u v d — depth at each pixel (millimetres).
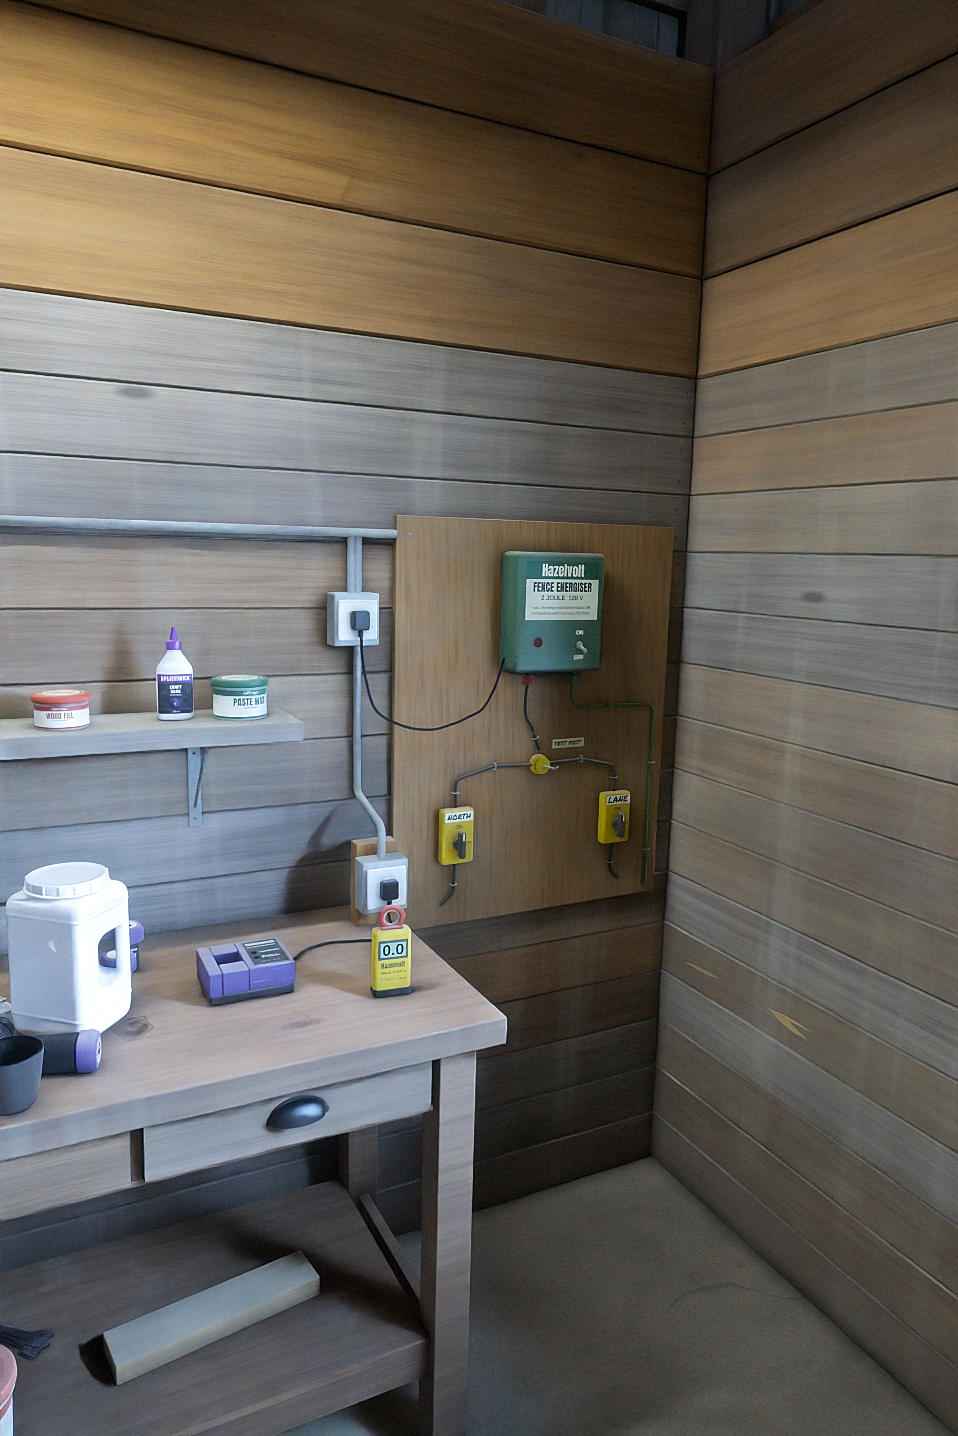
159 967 1824
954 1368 1872
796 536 2124
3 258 1685
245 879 2062
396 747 2152
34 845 1861
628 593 2369
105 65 1709
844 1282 2112
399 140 1963
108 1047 1529
